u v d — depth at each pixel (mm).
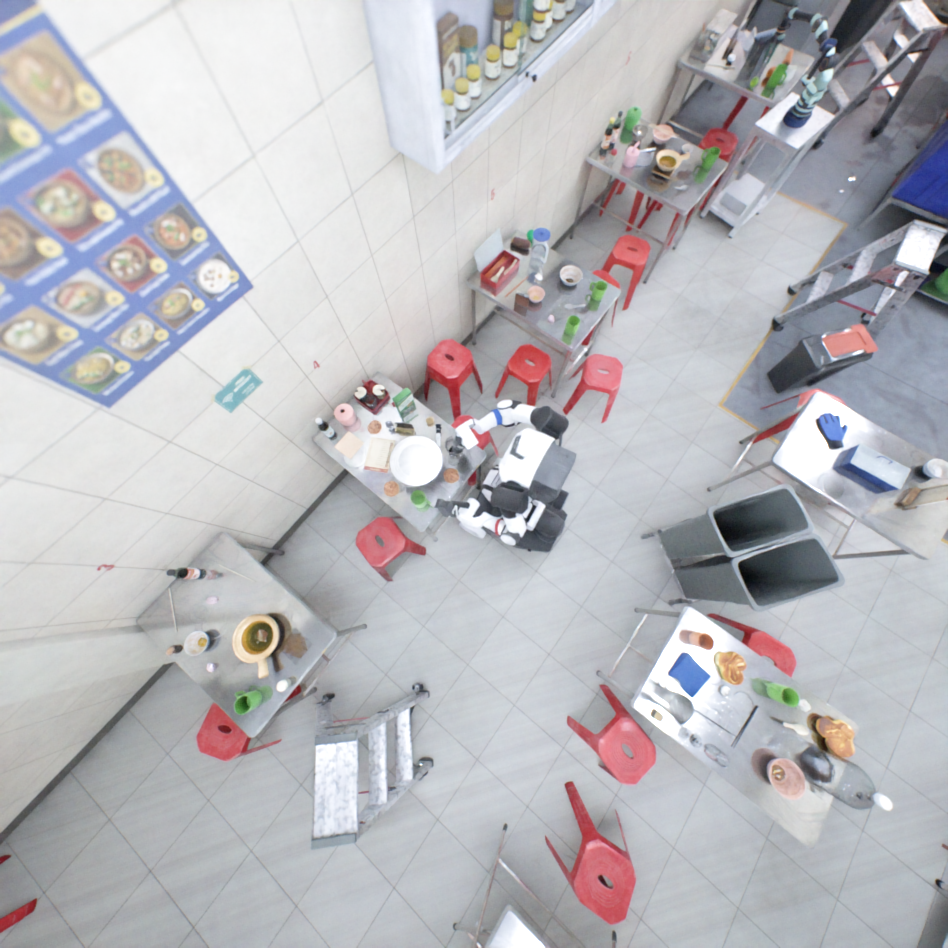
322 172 1435
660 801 2478
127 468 1529
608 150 3069
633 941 2298
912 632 2765
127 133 993
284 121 1244
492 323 3496
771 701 1970
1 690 1655
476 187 2206
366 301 2049
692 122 4211
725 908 2341
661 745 2563
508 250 2789
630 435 3186
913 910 2353
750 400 3276
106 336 1206
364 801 2477
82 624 1845
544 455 1766
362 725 2022
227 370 1619
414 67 1273
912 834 2450
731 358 3392
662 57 3126
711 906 2343
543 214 3085
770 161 4042
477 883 2364
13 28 799
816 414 2419
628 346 3427
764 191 3339
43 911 2353
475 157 2049
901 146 4068
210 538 2198
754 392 3297
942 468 2289
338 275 1789
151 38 943
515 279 2715
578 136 2787
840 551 2920
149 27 932
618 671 2688
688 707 1831
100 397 1293
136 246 1133
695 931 2313
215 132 1125
